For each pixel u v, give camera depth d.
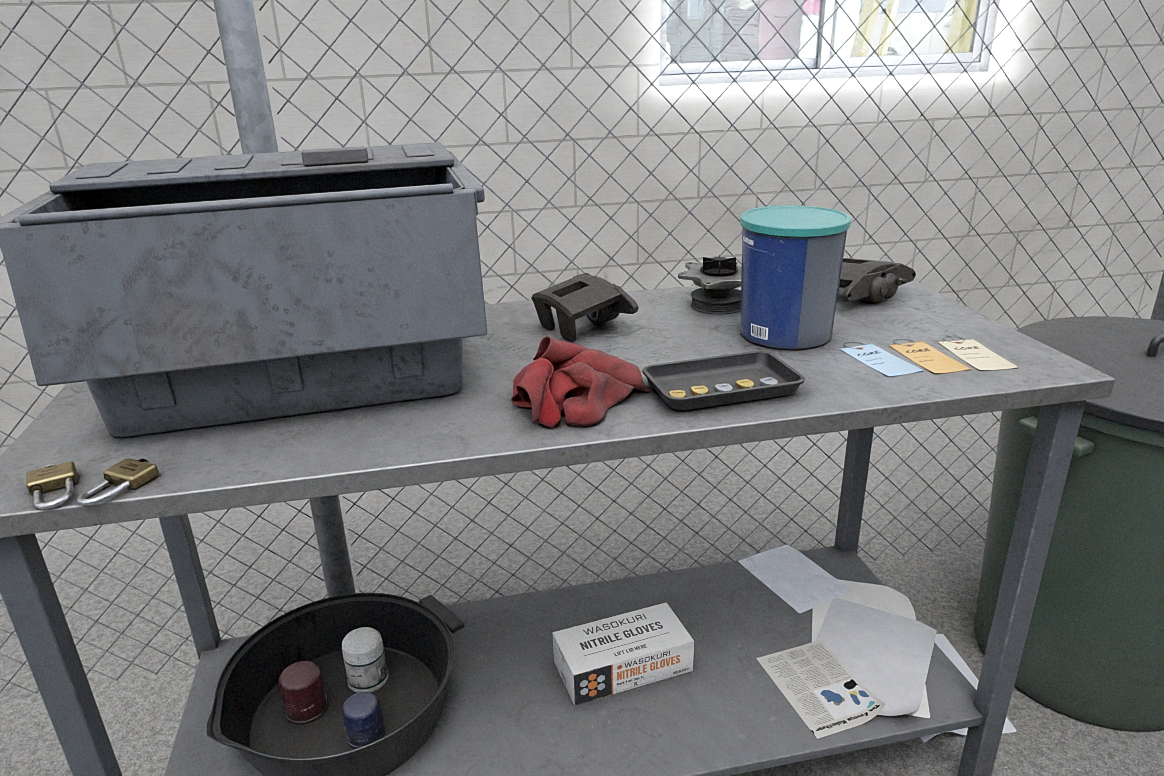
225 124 2.286
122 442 1.064
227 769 1.392
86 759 1.087
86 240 0.928
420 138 2.407
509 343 1.356
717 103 2.544
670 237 2.689
